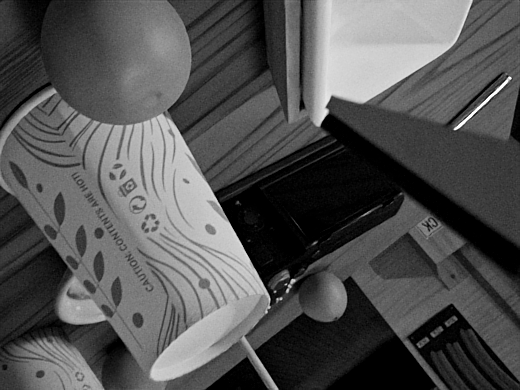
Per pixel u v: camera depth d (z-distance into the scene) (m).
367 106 0.063
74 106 0.214
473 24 0.438
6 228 0.311
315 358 5.458
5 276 0.342
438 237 2.202
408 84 0.451
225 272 0.233
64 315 0.361
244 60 0.318
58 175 0.247
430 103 0.501
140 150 0.249
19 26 0.228
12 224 0.311
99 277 0.238
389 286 2.425
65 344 0.412
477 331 2.298
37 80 0.251
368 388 7.651
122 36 0.198
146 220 0.235
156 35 0.204
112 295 0.235
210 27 0.285
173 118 0.320
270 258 0.387
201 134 0.346
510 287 2.313
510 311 2.289
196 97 0.318
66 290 0.340
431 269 2.403
